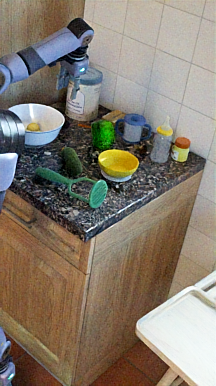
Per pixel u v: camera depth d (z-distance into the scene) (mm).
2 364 1334
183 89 1752
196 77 1700
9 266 1810
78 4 1869
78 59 1558
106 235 1489
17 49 1750
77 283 1564
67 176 1594
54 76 1956
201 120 1751
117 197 1538
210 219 1890
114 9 1817
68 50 1479
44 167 1618
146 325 1321
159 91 1823
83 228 1399
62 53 1472
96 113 1926
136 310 1989
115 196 1541
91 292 1598
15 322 1951
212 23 1589
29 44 1781
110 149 1763
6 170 960
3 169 953
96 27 1903
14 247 1739
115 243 1561
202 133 1769
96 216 1450
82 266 1512
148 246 1771
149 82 1837
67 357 1780
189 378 1195
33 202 1501
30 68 1424
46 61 1450
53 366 1875
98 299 1664
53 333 1787
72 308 1637
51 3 1768
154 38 1751
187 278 2087
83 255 1488
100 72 1877
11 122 952
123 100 1951
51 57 1453
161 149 1810
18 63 1397
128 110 1954
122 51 1865
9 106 1851
